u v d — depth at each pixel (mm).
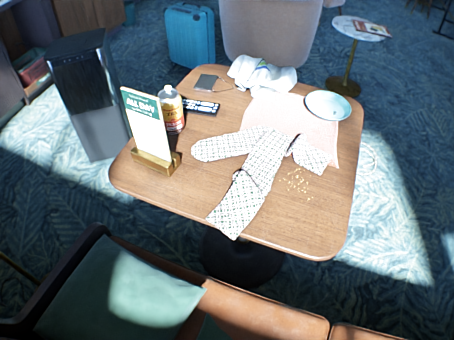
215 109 868
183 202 686
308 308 1220
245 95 945
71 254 822
